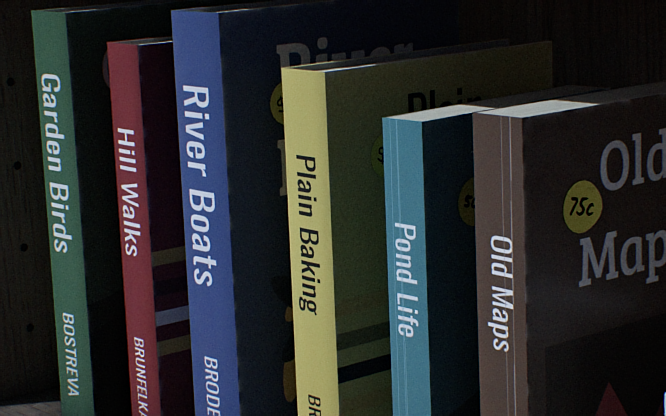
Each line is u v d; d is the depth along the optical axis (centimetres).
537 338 68.8
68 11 95.4
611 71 92.3
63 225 94.8
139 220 89.7
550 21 95.1
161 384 91.1
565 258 69.2
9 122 100.3
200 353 86.0
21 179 101.3
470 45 86.3
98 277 95.0
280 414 86.4
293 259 80.3
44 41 93.1
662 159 72.3
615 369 72.1
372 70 78.3
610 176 70.4
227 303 83.7
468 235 74.5
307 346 80.4
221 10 85.4
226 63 81.4
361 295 79.6
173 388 91.7
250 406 85.0
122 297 96.3
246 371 84.6
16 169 101.0
